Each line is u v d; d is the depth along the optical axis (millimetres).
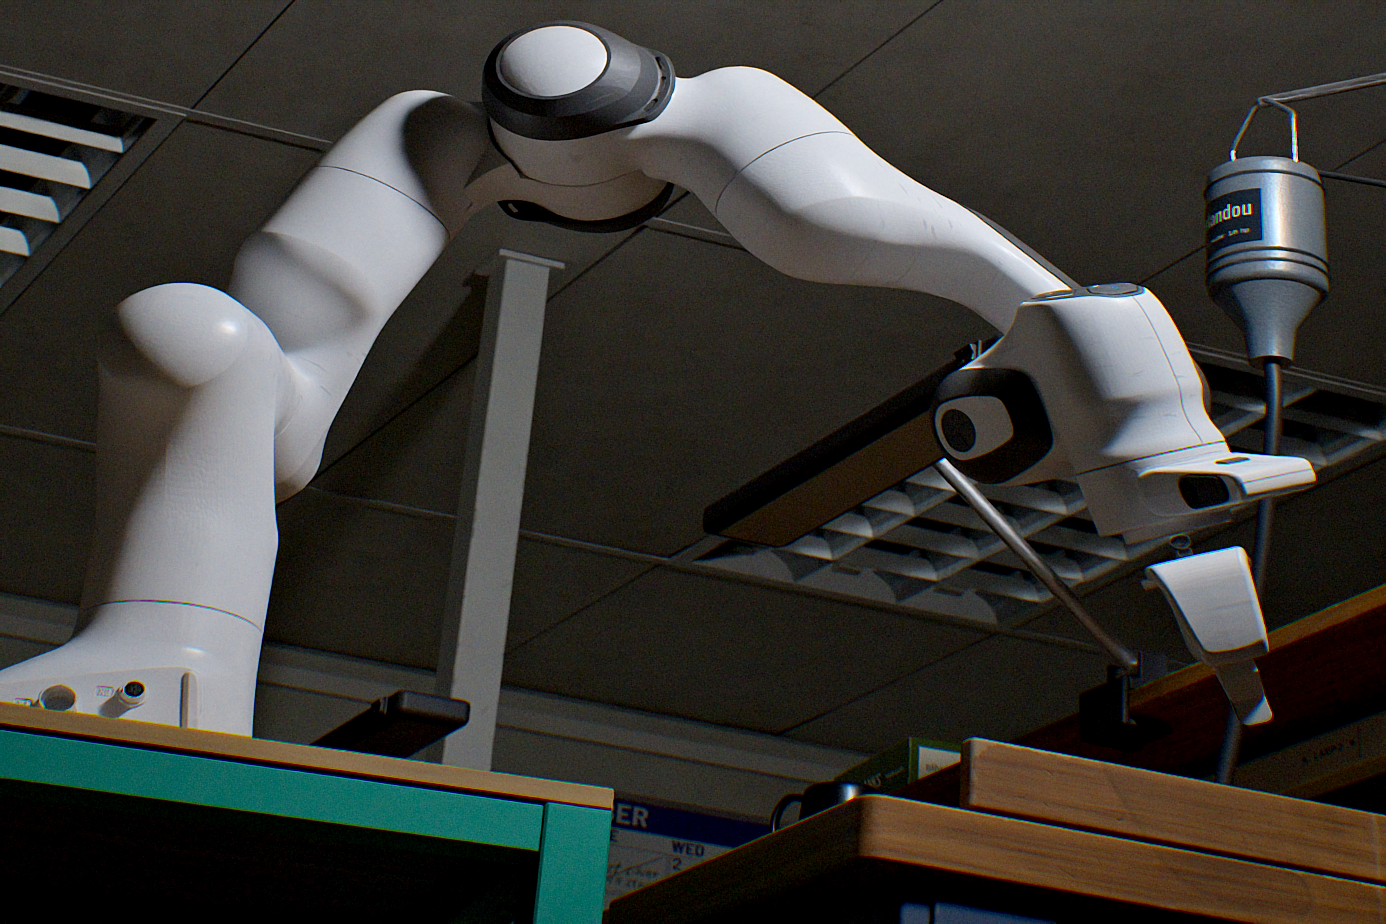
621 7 3831
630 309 4578
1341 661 2364
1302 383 4634
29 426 5121
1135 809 1846
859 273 2196
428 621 5808
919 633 5690
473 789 1887
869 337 4607
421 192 2235
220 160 4256
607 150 2233
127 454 2107
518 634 5839
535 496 5238
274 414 2131
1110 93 3933
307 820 1853
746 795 6184
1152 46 3826
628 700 6134
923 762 2813
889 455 2558
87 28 3965
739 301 4530
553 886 1866
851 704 6060
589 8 3838
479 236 4405
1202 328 4507
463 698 4049
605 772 6098
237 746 1864
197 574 2066
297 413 2190
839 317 4555
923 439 2525
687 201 4269
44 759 1832
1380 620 2284
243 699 2047
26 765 1827
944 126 4036
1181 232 4249
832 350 4654
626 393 4841
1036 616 5574
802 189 2170
